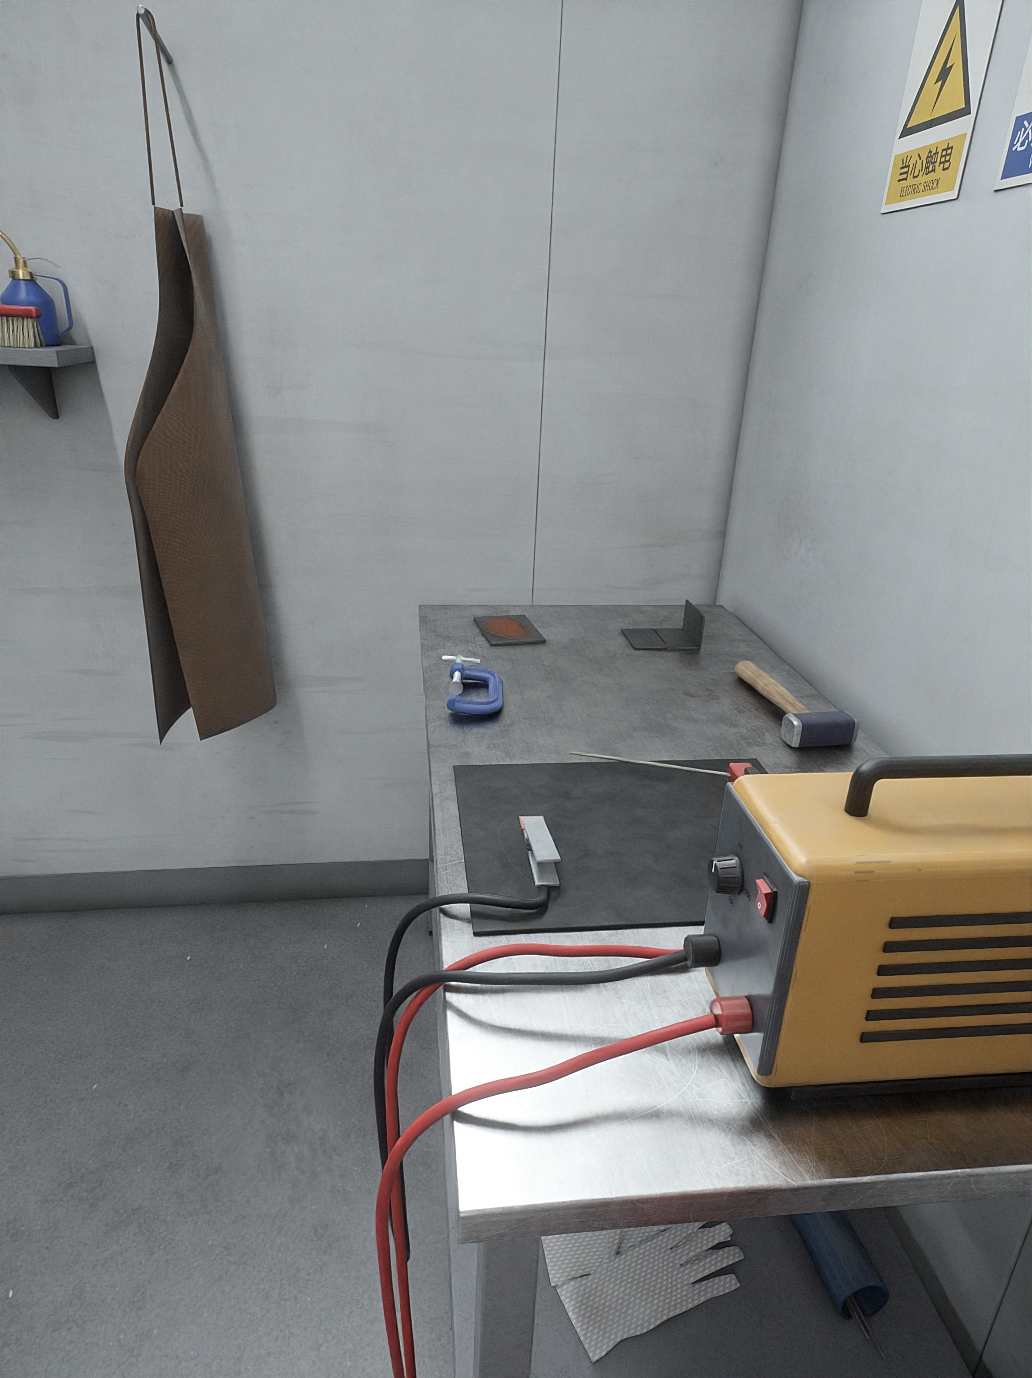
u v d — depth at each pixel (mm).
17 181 1424
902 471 1171
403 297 1558
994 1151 616
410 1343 851
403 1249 823
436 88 1442
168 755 1855
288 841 1976
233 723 1611
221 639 1552
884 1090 652
